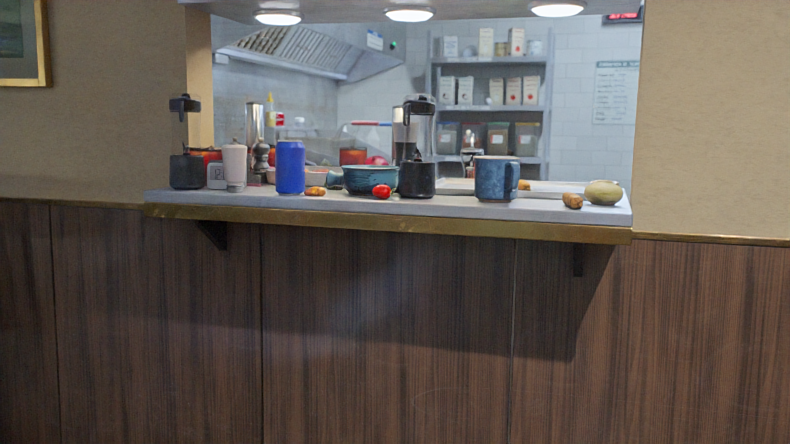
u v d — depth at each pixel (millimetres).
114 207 1872
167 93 1799
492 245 1592
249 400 1834
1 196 1974
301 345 1768
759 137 1419
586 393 1575
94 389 1975
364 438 1751
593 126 4841
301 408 1792
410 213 1444
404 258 1657
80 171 1908
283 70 4431
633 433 1556
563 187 1853
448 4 1648
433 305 1652
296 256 1739
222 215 1572
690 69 1439
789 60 1387
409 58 5151
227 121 3811
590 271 1536
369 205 1468
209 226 1705
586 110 4840
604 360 1553
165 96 1801
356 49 5082
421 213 1437
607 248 1519
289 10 1773
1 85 1912
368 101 5286
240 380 1834
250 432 1846
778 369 1454
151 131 1827
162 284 1864
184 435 1907
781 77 1395
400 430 1720
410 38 5129
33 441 2062
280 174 1531
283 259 1750
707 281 1470
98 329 1944
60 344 1988
